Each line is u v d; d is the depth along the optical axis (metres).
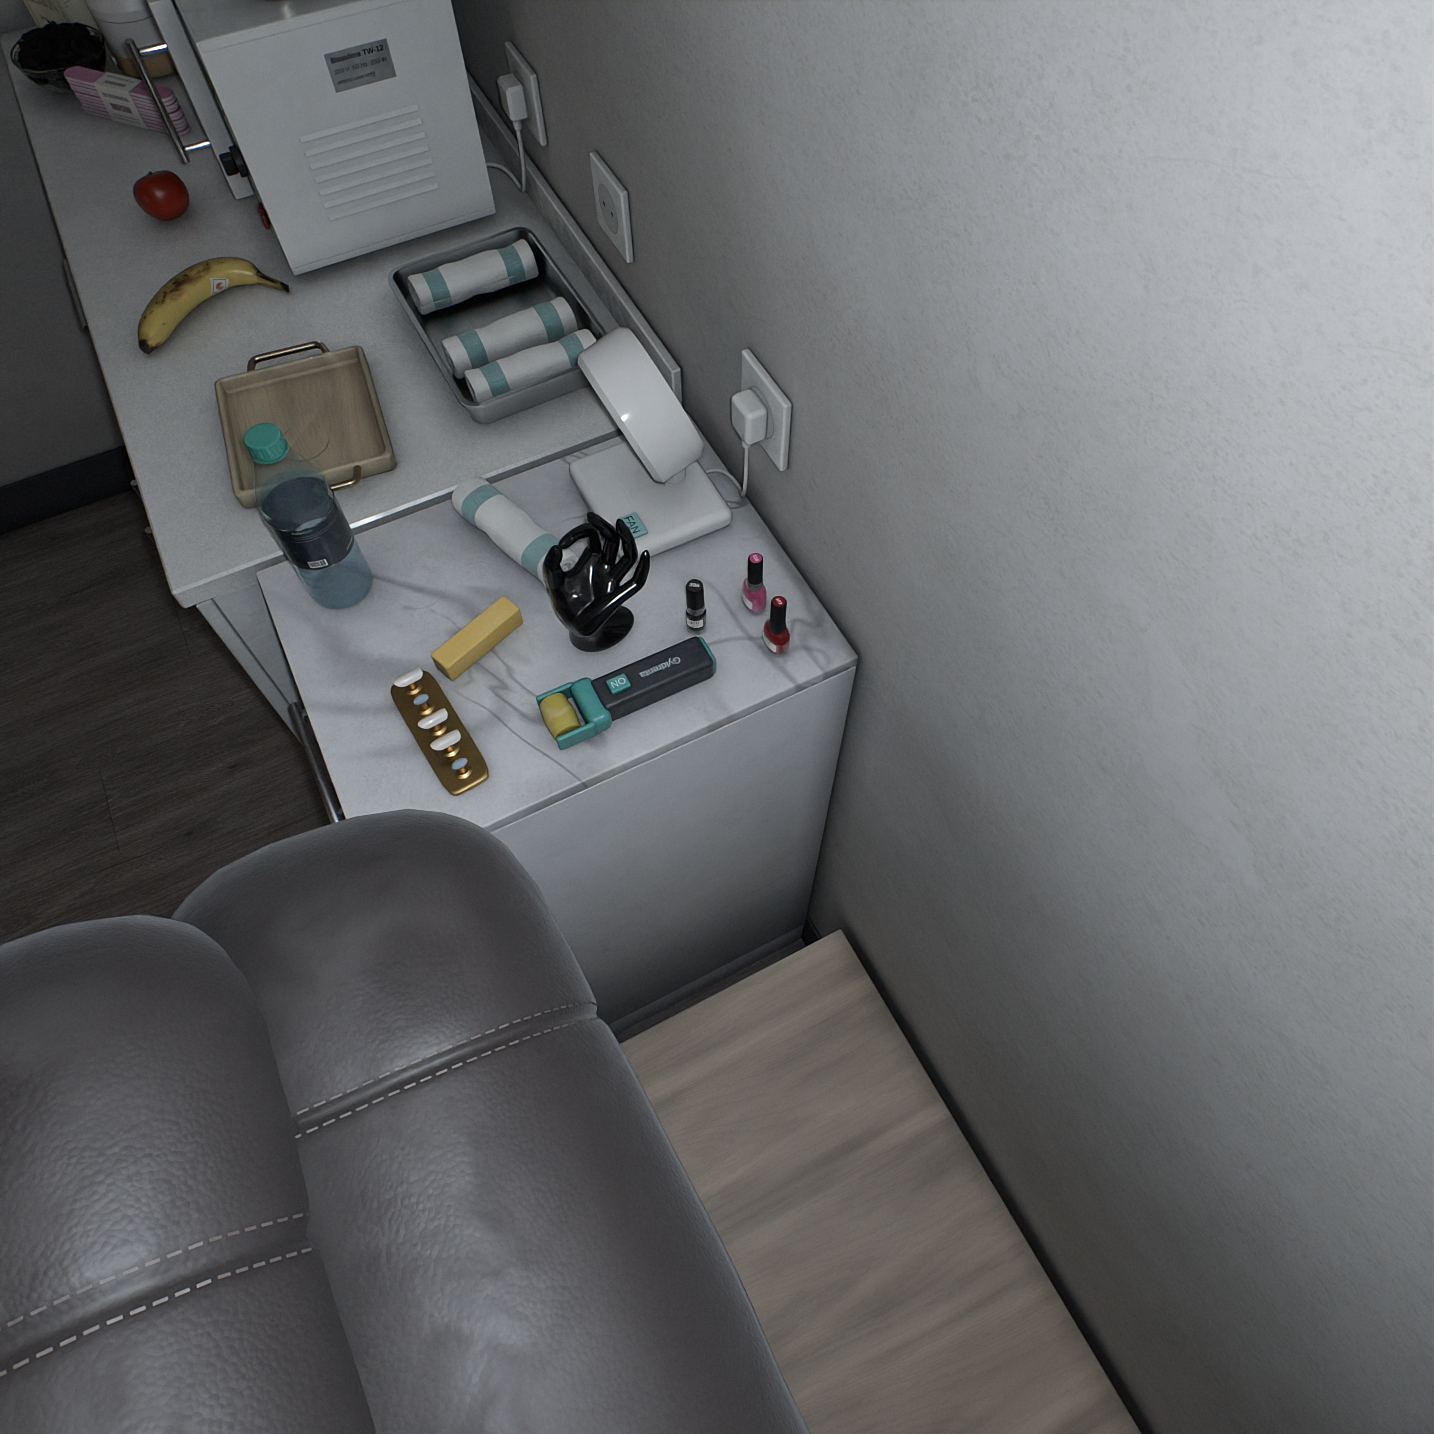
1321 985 0.586
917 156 0.609
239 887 0.446
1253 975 0.641
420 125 1.209
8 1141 0.329
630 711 0.969
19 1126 0.332
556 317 1.198
